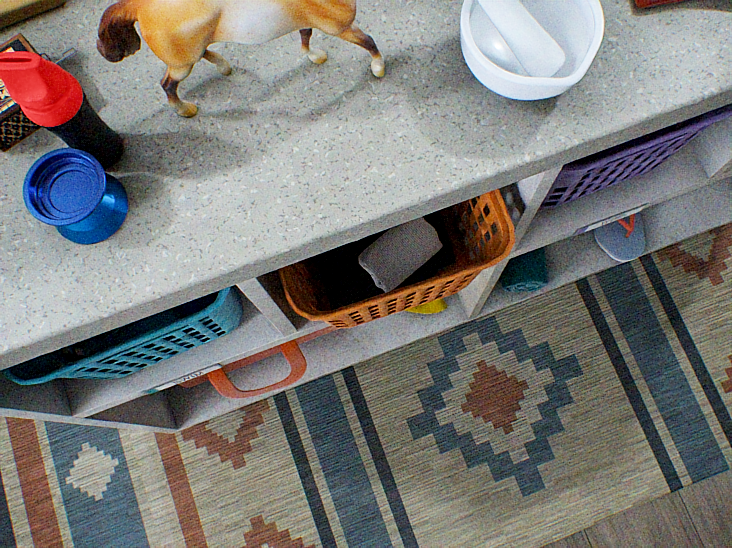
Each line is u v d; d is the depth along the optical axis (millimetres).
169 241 507
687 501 1318
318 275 884
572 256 1322
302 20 443
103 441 1366
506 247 696
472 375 1381
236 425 1368
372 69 525
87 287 500
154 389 865
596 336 1394
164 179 519
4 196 518
